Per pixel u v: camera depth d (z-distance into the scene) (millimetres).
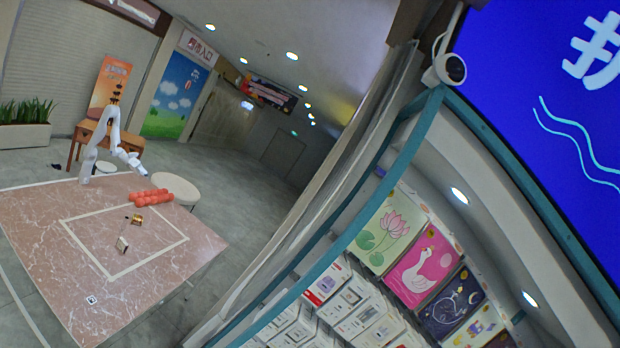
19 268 2033
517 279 210
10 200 1444
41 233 1355
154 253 1657
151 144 6808
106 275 1331
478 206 275
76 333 987
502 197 196
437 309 458
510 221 184
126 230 1729
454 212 473
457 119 247
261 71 6080
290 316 744
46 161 3736
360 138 617
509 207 183
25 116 3547
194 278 2985
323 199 733
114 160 4838
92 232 1561
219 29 3999
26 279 1984
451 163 290
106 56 3858
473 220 357
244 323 1163
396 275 553
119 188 2167
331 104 4906
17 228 1295
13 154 3490
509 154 151
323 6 1411
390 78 466
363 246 611
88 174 1933
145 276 1453
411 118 452
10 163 3259
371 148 589
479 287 333
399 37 399
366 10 1029
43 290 1078
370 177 675
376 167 636
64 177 3575
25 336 1591
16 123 3414
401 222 516
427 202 547
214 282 3079
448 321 425
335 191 649
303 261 912
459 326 397
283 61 4032
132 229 1768
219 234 4154
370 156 601
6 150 3497
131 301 1263
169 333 2201
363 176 694
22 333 1597
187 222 2182
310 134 11180
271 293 1035
